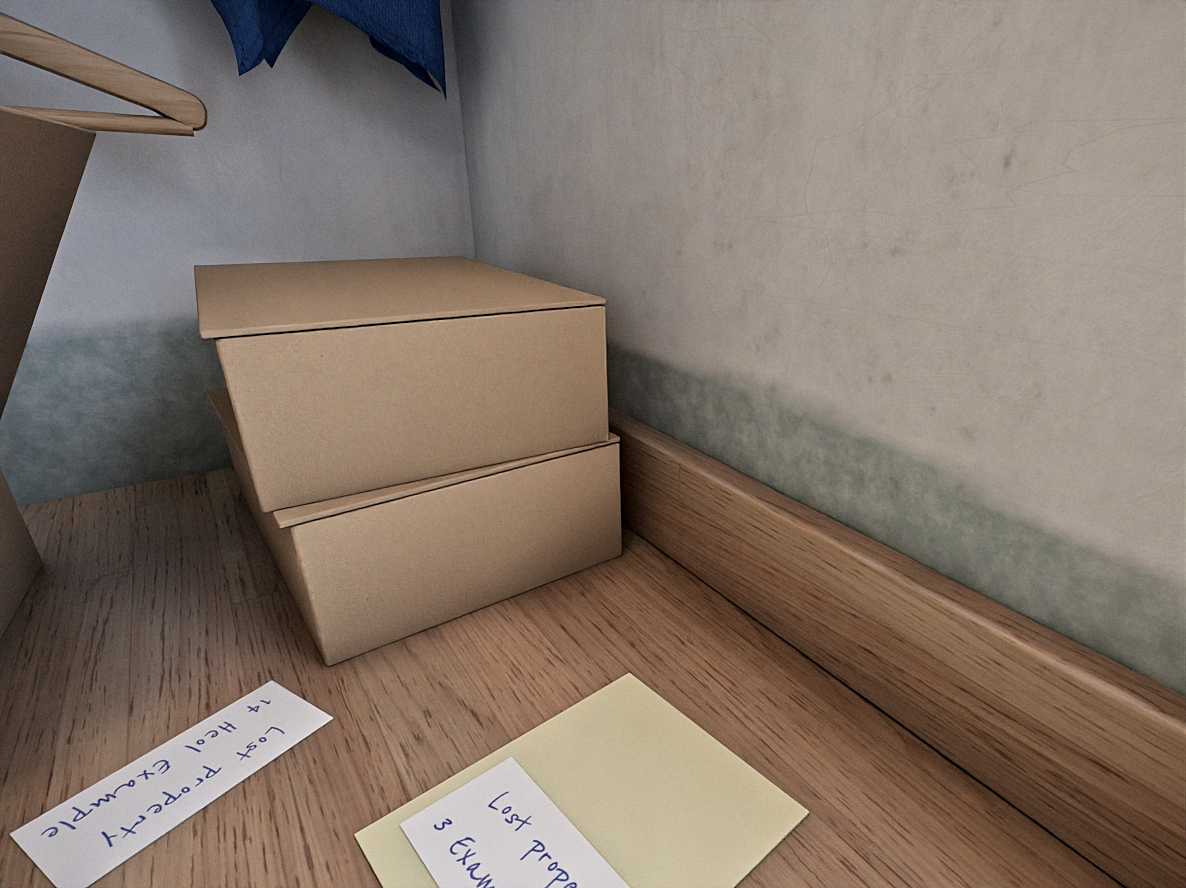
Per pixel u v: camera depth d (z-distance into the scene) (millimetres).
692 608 359
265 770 252
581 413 353
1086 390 210
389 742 266
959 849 230
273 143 480
